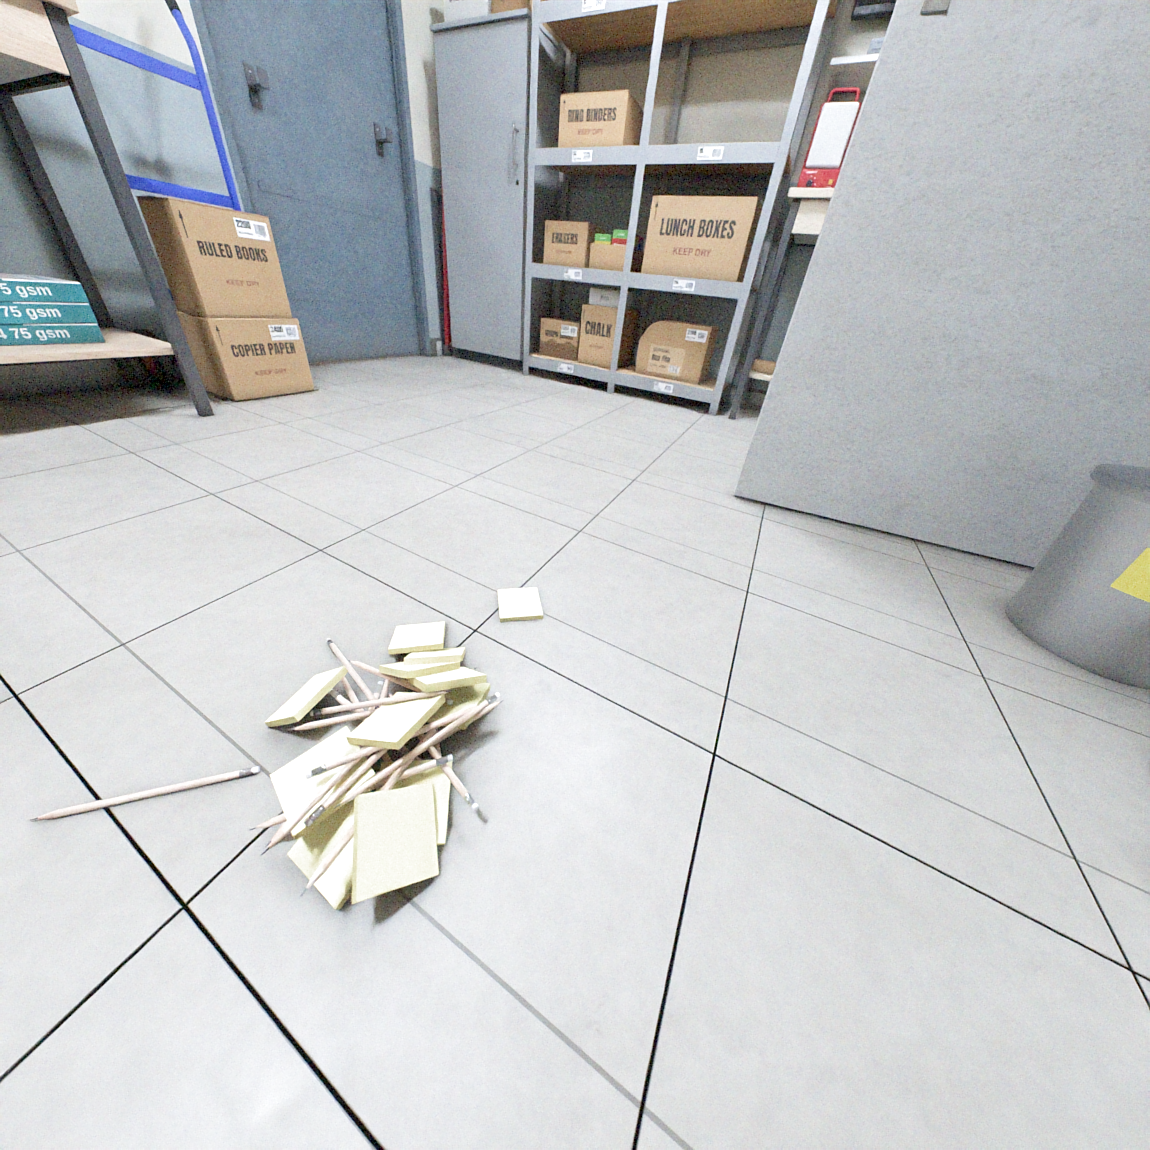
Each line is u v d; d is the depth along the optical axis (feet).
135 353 3.894
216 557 2.425
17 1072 0.880
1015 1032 1.085
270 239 4.818
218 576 2.285
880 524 3.632
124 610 2.006
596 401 7.062
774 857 1.379
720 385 6.789
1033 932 1.275
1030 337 2.757
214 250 4.399
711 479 4.390
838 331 3.130
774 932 1.211
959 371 2.971
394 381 6.787
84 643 1.821
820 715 1.897
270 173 5.867
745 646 2.239
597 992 1.069
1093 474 2.340
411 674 1.573
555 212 8.048
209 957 1.052
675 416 6.711
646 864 1.324
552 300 8.884
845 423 3.385
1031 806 1.625
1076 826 1.575
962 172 2.544
